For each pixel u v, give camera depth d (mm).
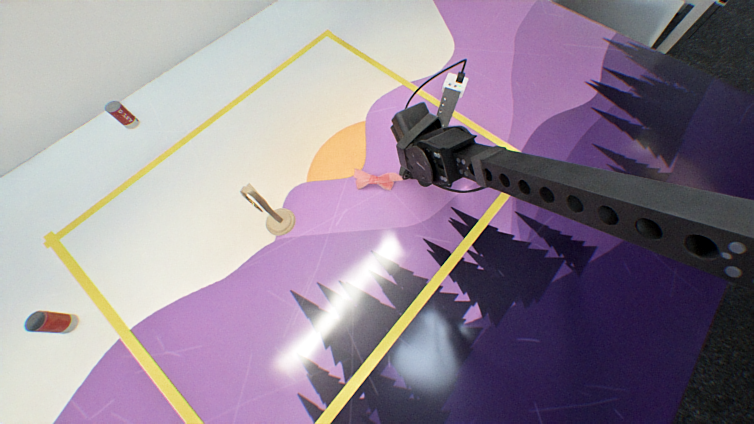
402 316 577
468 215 661
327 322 573
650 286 601
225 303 586
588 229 649
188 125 757
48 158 717
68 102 710
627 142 740
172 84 811
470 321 574
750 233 155
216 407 518
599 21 1864
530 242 637
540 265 618
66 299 588
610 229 227
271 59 849
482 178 353
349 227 649
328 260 621
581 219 248
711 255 185
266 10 933
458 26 906
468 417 513
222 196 678
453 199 677
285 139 741
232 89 805
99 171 703
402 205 671
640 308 584
